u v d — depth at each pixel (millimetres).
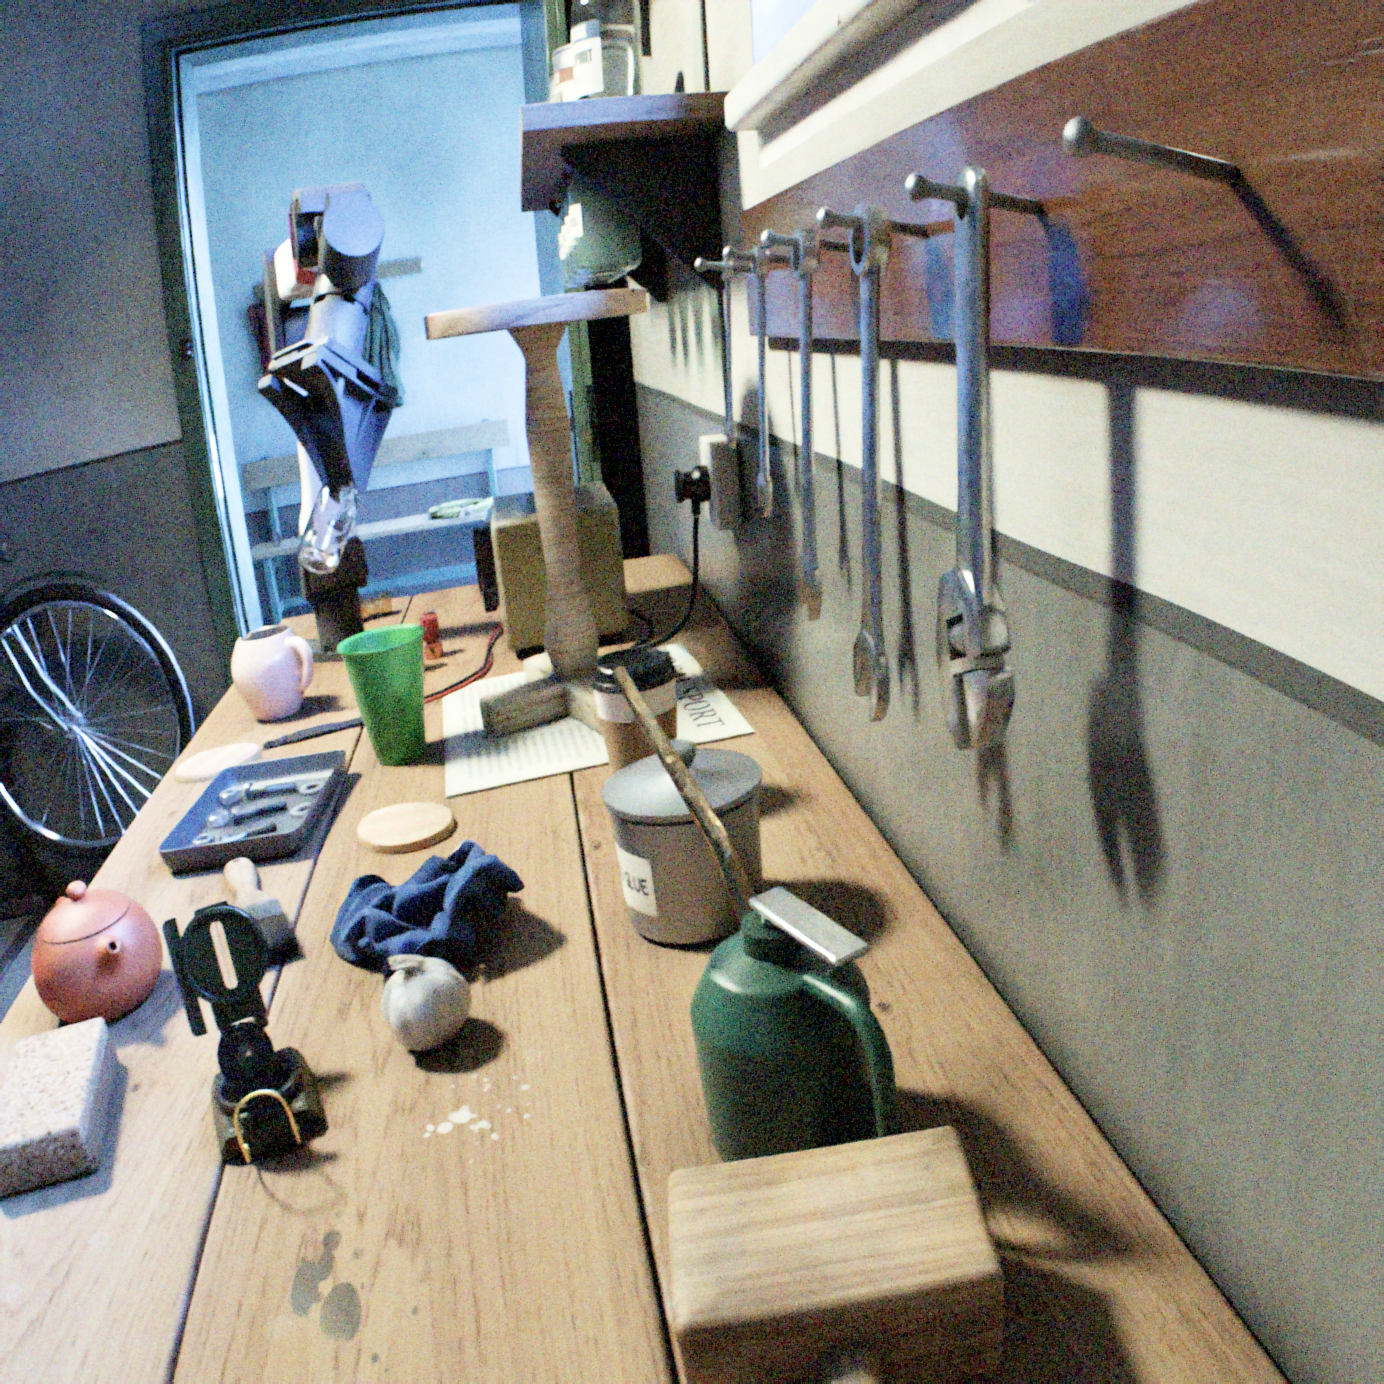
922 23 522
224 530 2706
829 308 697
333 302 912
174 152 2353
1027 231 418
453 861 755
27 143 2199
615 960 666
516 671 1228
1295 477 316
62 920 590
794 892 732
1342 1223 340
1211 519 362
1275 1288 384
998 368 506
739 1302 352
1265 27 263
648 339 1811
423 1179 492
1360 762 308
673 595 1499
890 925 688
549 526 1013
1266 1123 379
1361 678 302
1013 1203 468
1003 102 417
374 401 935
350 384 910
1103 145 275
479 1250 451
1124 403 404
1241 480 342
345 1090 553
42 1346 380
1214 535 362
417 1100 546
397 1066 573
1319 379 297
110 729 2475
